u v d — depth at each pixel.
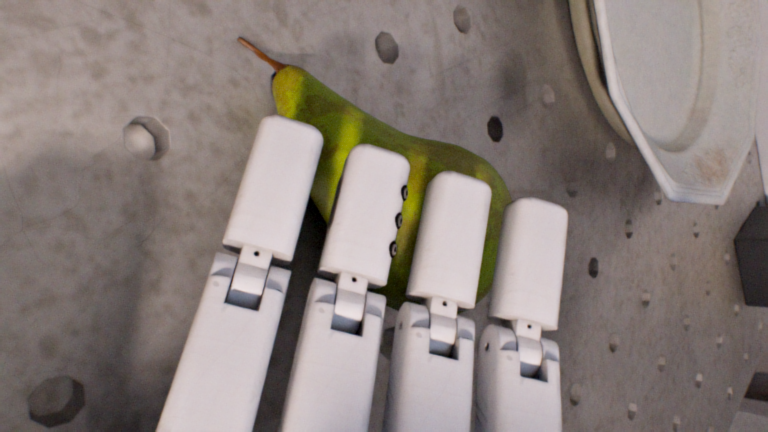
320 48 0.192
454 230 0.118
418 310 0.113
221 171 0.167
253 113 0.174
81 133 0.142
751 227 0.483
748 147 0.386
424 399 0.102
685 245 0.406
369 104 0.206
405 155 0.162
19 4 0.133
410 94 0.221
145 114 0.153
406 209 0.154
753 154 0.518
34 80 0.135
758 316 0.520
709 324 0.436
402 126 0.217
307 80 0.168
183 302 0.159
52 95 0.138
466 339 0.111
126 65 0.149
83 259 0.142
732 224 0.476
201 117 0.163
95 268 0.144
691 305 0.412
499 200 0.166
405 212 0.155
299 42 0.186
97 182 0.144
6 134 0.131
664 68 0.369
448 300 0.116
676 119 0.381
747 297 0.490
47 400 0.146
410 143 0.168
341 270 0.110
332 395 0.097
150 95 0.154
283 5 0.182
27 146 0.134
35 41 0.136
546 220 0.125
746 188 0.503
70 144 0.140
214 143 0.166
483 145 0.251
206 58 0.164
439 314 0.114
